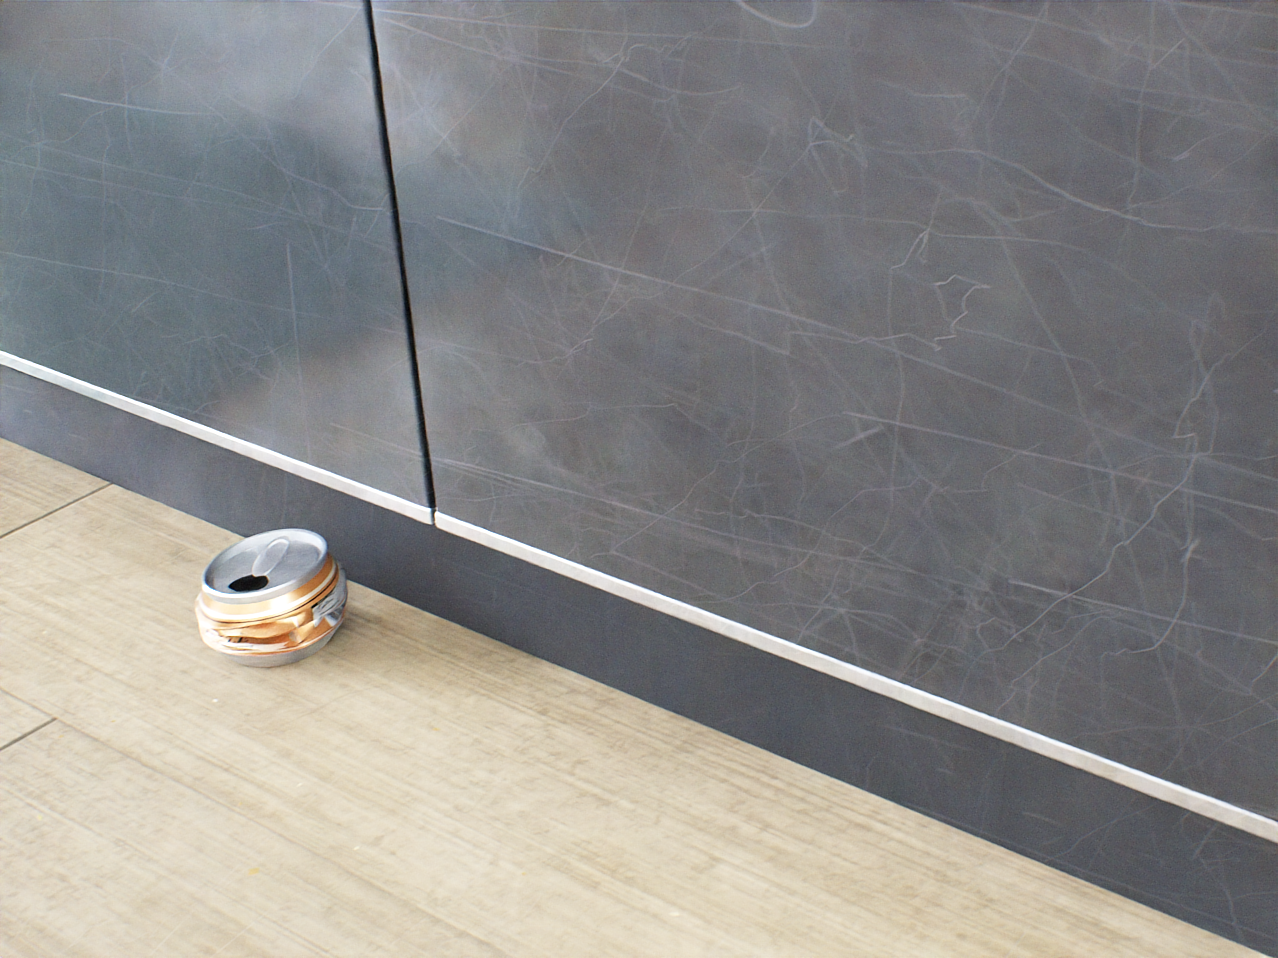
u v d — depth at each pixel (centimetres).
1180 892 79.6
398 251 84.2
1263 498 62.9
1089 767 71.2
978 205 65.5
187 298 94.5
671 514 79.6
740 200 71.6
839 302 70.5
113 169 94.3
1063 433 66.7
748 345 73.9
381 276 85.2
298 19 82.5
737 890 83.5
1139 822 79.6
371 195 83.7
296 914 84.1
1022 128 63.4
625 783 90.2
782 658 88.6
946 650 73.4
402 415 87.8
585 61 73.7
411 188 82.0
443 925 82.9
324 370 90.0
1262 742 66.3
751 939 80.9
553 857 86.1
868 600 74.8
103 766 93.9
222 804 90.8
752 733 91.5
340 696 97.5
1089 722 70.5
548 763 91.8
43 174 98.1
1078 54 61.3
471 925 82.8
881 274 68.9
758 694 90.4
